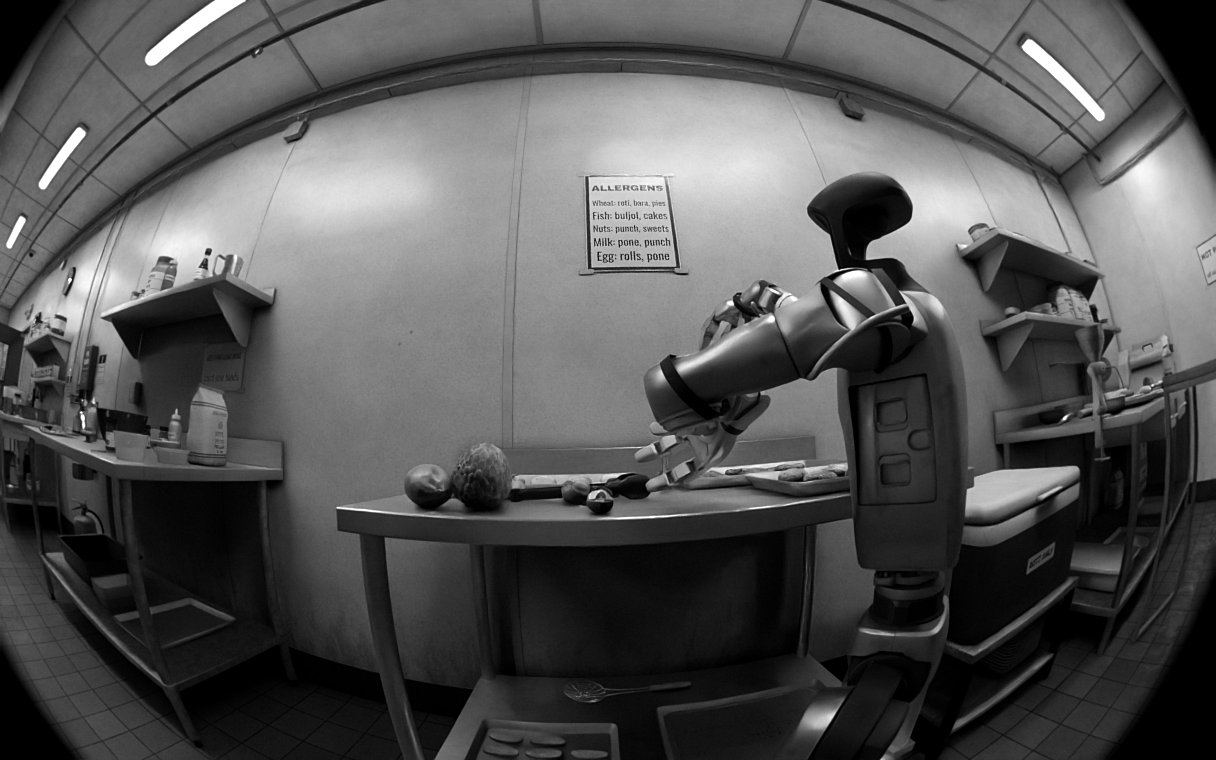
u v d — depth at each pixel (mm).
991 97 1202
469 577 1077
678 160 1374
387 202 1352
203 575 1031
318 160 1426
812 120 1447
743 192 1343
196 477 734
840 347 272
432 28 1296
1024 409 1126
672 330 1231
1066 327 1008
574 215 1320
